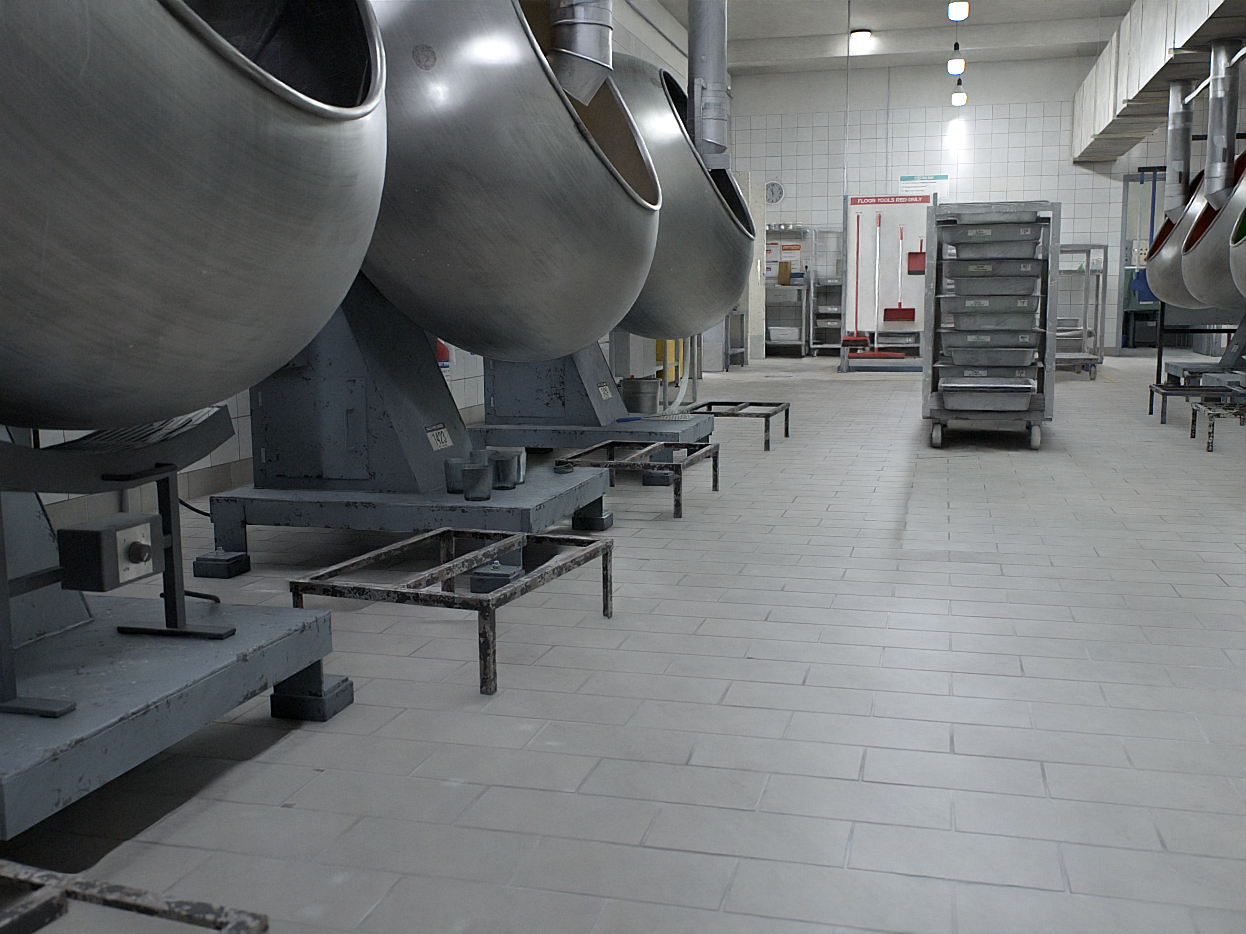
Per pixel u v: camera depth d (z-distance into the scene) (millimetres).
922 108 15052
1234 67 7643
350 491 3460
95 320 1406
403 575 3334
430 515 3244
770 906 1504
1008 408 5847
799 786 1873
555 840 1693
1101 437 6436
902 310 11869
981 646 2614
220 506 3394
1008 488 4756
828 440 6398
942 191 15121
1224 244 7443
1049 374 5810
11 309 1342
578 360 5245
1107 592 3080
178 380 1579
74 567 1716
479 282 3020
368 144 1757
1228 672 2421
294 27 2254
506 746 2051
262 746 2060
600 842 1689
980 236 6377
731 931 1446
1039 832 1706
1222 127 7701
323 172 1614
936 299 6977
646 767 1954
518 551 3184
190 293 1472
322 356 3430
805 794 1843
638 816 1769
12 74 1233
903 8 12010
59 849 1678
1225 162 7724
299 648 2039
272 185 1516
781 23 12624
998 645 2620
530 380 5229
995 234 6352
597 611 2939
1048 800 1814
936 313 6987
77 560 1713
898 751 2014
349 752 2029
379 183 1861
